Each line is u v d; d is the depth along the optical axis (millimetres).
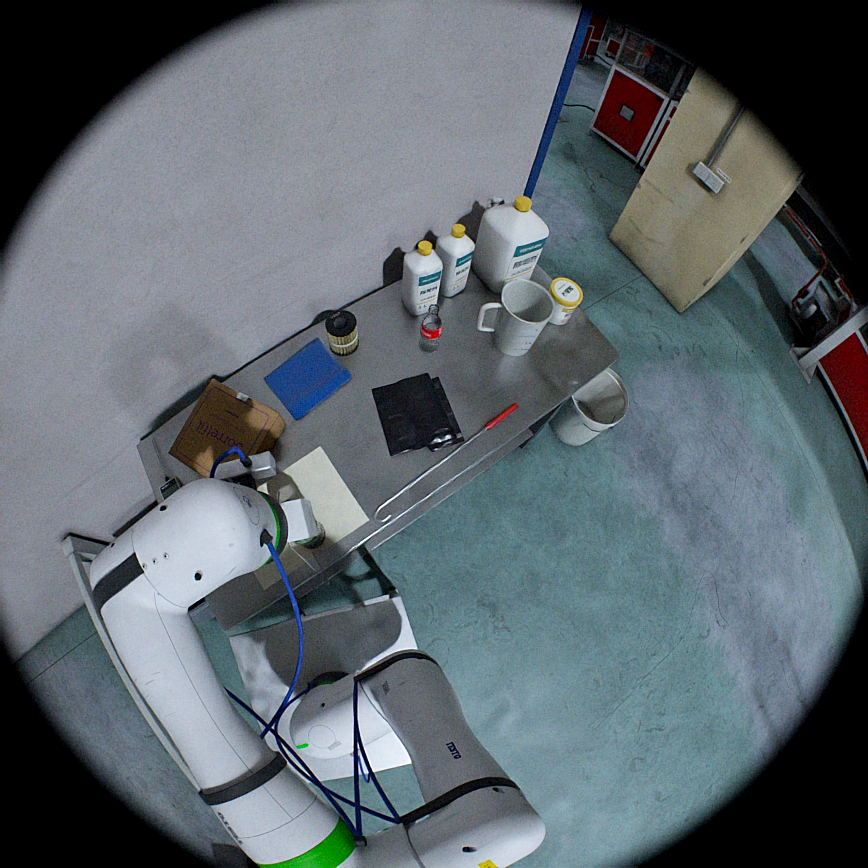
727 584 1808
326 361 1067
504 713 1570
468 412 1059
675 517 1907
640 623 1728
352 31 431
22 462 683
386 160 791
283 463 982
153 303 714
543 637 1690
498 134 883
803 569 1859
